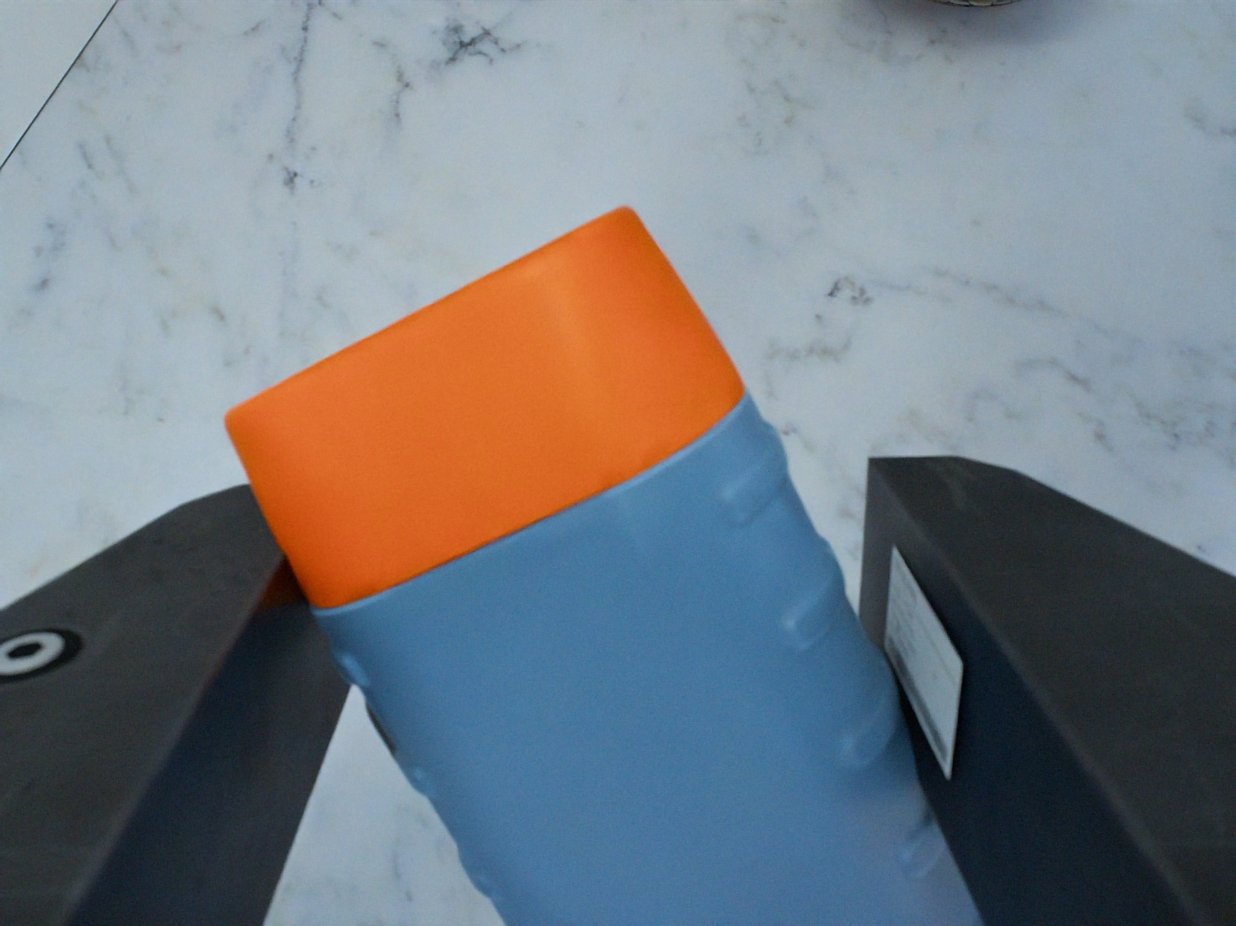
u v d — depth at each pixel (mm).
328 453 92
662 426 89
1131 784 65
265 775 91
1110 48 354
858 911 102
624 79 352
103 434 308
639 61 355
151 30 364
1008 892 81
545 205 334
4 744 73
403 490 92
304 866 263
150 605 91
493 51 358
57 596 94
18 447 307
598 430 88
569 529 91
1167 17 358
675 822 100
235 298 324
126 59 359
